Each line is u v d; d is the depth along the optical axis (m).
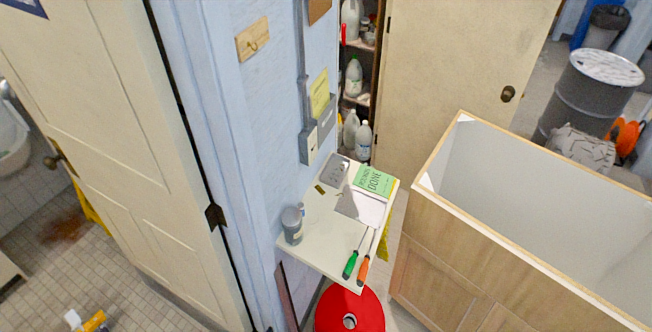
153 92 0.677
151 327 1.758
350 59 2.825
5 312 1.811
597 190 1.325
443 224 1.232
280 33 0.815
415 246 1.413
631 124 2.581
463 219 1.159
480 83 1.650
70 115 0.984
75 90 0.864
